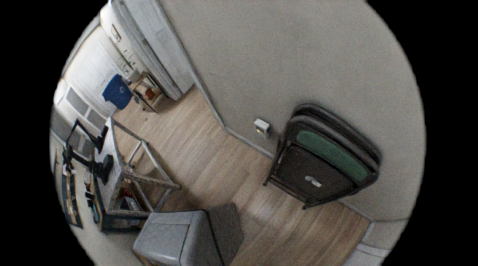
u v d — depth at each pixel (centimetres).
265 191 106.9
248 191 109.7
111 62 147.9
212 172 122.3
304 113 40.3
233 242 65.1
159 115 169.2
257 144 111.1
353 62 15.2
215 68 53.1
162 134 153.4
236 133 121.0
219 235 52.5
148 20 61.7
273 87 42.8
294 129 42.1
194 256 27.8
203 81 71.7
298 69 29.3
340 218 78.4
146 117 176.5
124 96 200.3
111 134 71.5
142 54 88.9
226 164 122.9
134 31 59.2
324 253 66.4
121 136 179.9
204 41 39.3
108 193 50.2
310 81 29.9
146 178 77.1
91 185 52.3
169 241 32.7
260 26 23.4
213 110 103.6
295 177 65.6
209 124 143.7
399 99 7.7
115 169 55.6
